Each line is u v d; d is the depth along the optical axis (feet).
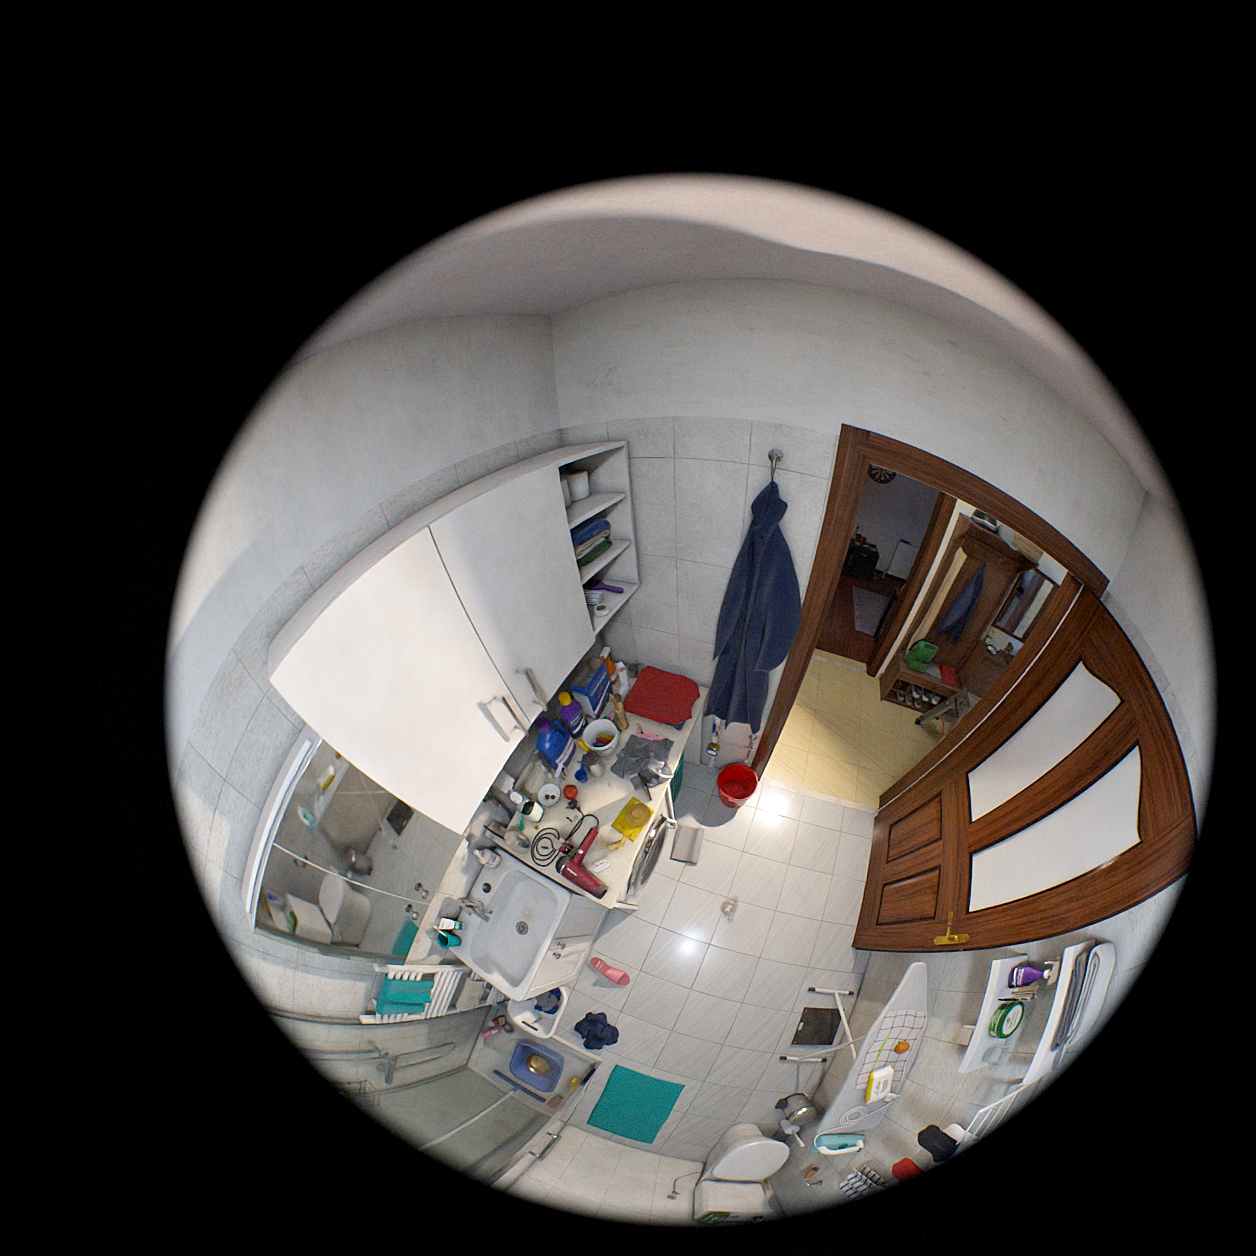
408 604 1.293
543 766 4.077
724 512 3.121
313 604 0.865
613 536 3.722
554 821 3.966
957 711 6.169
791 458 2.404
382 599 1.109
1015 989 0.922
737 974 4.732
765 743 6.110
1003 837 2.405
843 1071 2.530
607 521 3.313
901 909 3.959
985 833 2.781
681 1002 4.347
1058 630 2.076
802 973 4.632
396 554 1.096
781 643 3.983
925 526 11.439
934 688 7.758
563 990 3.839
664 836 5.588
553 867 3.560
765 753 6.374
